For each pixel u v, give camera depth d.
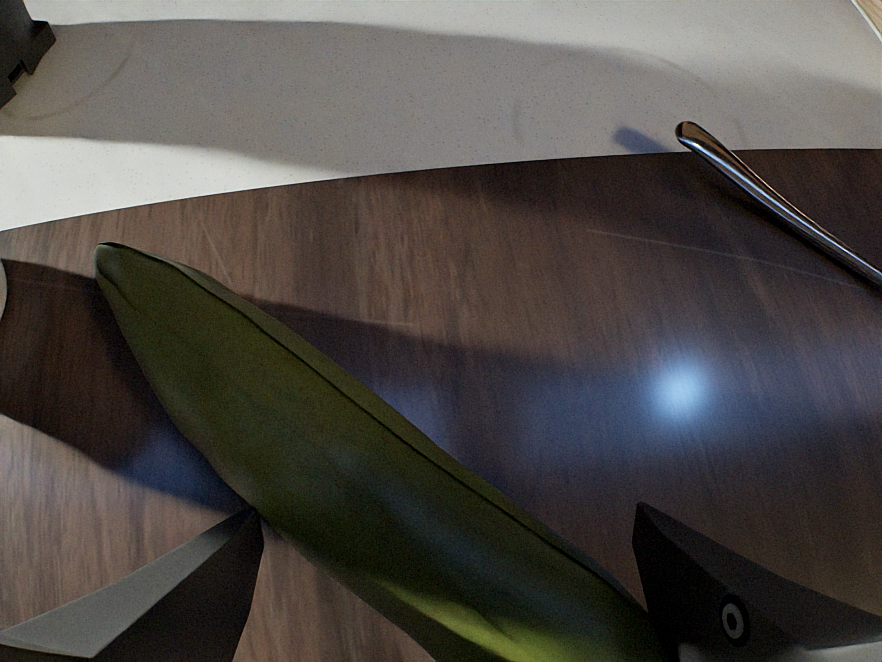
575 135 0.199
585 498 0.145
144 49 0.206
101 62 0.203
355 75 0.204
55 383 0.146
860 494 0.149
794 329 0.169
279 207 0.174
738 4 0.242
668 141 0.201
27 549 0.127
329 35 0.213
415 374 0.156
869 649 0.054
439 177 0.182
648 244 0.178
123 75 0.200
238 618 0.101
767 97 0.216
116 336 0.154
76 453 0.139
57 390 0.146
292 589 0.131
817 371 0.164
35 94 0.195
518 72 0.210
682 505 0.146
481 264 0.171
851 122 0.216
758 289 0.174
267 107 0.196
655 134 0.202
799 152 0.200
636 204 0.183
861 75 0.231
